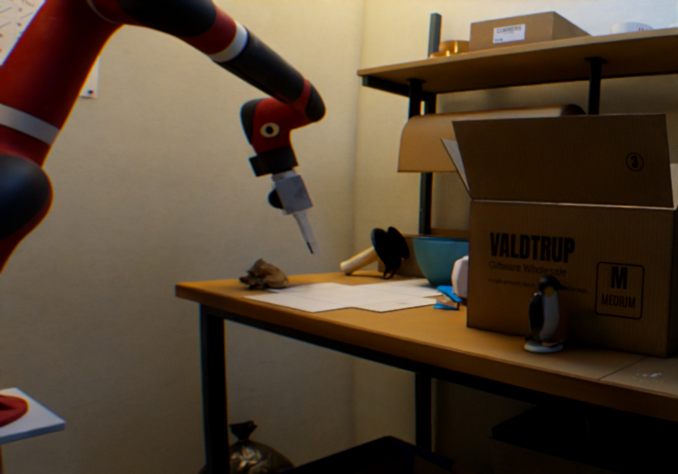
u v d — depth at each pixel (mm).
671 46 1182
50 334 1222
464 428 1816
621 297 813
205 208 1545
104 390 1333
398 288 1286
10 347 1152
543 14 1280
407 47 1873
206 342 1174
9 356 1151
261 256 1716
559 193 836
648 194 783
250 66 972
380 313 982
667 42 1156
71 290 1257
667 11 1449
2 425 608
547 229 854
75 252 1260
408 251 1537
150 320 1428
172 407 1490
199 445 1563
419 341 802
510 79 1539
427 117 1485
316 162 1869
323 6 1827
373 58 1953
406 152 1478
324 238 1924
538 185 843
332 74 1890
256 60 975
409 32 1868
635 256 802
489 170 863
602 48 1220
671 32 1110
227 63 941
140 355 1409
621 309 814
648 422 689
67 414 1259
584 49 1233
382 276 1512
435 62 1393
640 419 694
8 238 615
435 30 1733
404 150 1481
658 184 770
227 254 1615
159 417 1459
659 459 1245
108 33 843
